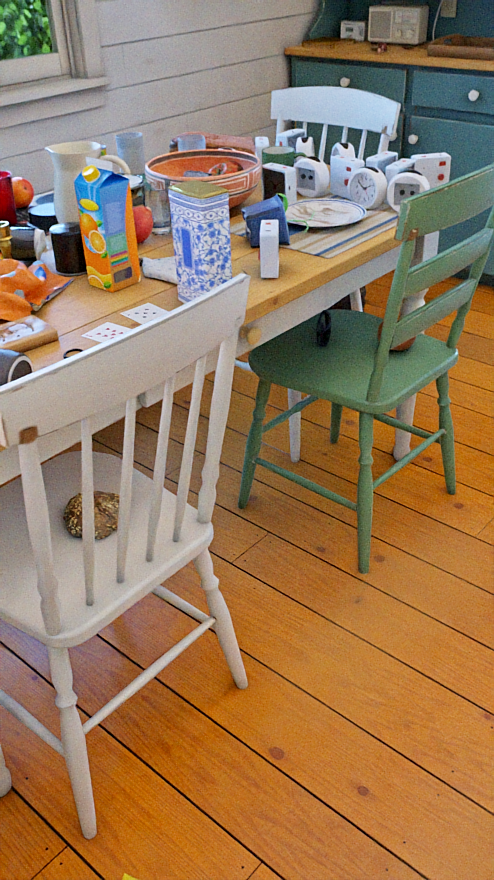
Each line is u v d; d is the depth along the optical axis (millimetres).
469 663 1678
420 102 3123
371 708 1592
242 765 1495
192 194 1288
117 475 1519
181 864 1341
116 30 2771
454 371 2747
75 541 1360
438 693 1616
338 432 2367
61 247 1519
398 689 1628
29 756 1527
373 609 1818
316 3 3487
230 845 1366
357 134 3371
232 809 1421
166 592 1646
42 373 888
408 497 2163
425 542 2005
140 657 1723
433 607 1817
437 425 2461
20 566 1312
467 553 1966
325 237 1681
